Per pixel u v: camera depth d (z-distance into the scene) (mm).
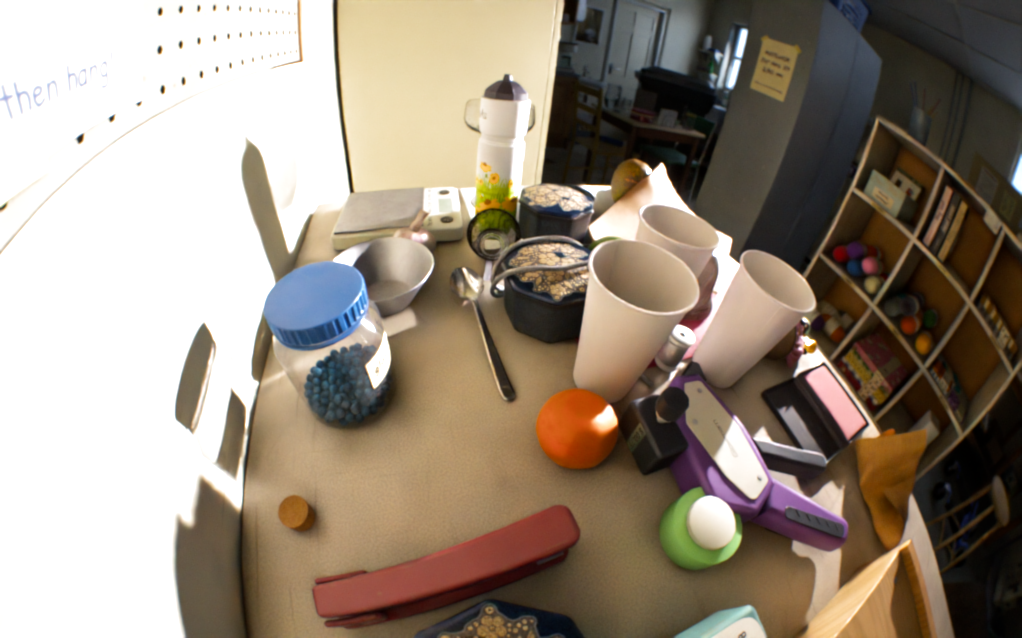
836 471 265
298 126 439
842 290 1300
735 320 284
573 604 194
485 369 334
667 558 218
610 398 310
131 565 69
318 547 200
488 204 464
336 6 569
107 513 69
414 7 598
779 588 190
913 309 751
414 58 692
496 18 668
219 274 234
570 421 241
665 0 3065
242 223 278
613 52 3594
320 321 200
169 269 163
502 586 196
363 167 852
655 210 334
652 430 256
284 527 204
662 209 335
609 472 269
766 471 231
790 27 858
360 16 574
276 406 276
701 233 326
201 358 198
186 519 135
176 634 73
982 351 514
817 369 353
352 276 234
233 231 260
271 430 259
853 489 247
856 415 302
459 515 235
